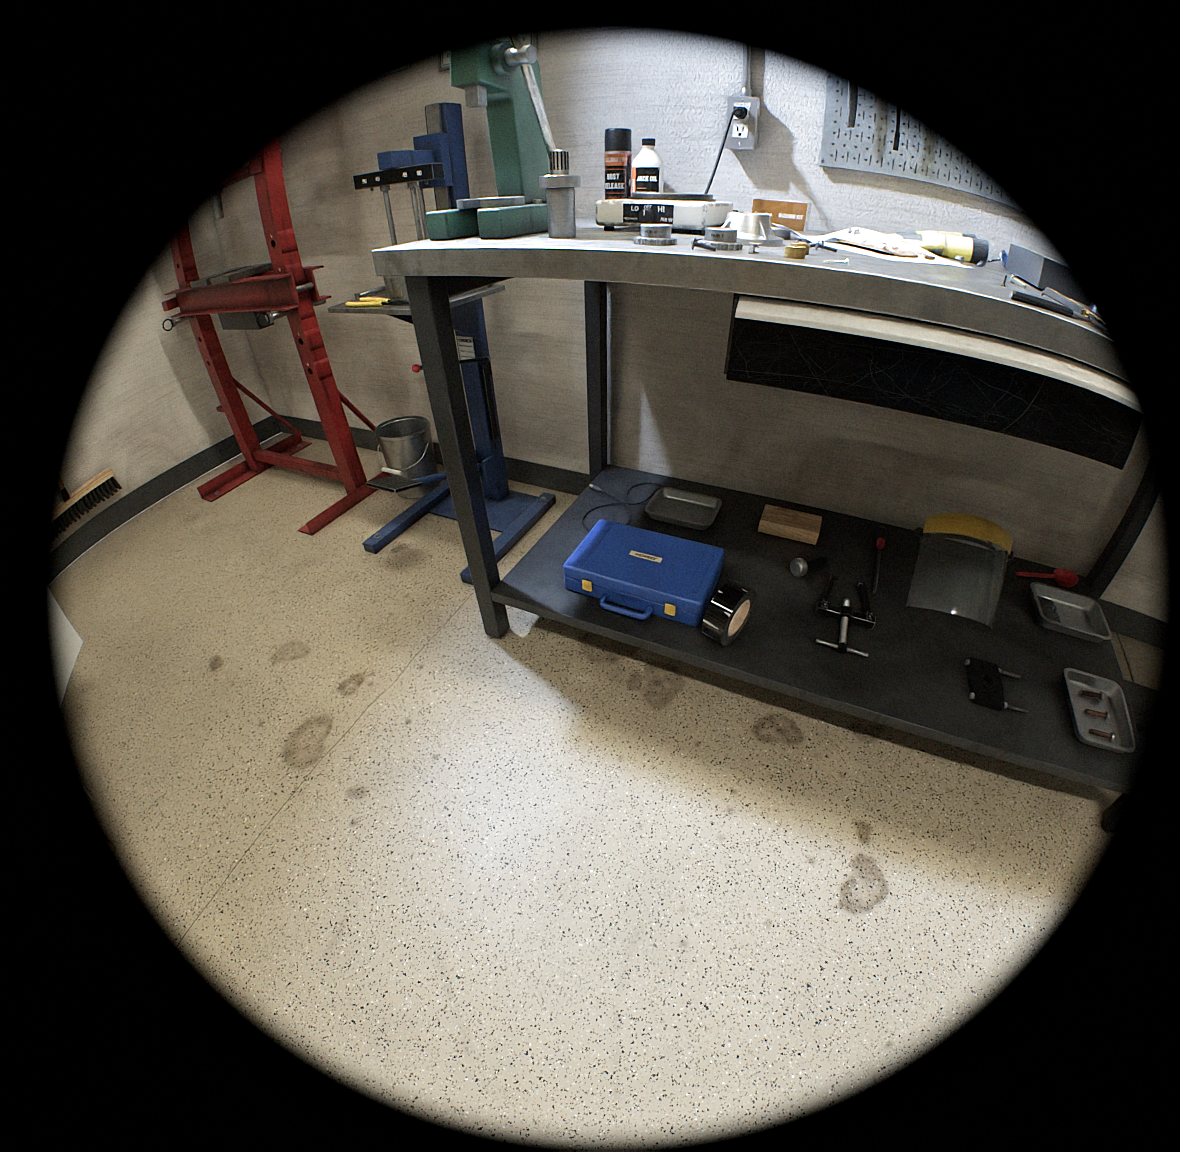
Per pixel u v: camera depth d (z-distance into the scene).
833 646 1.018
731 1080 0.619
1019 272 0.668
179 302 1.546
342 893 0.823
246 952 0.725
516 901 0.827
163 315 1.657
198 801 0.934
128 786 0.938
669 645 1.044
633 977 0.738
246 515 1.777
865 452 1.337
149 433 1.773
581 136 1.111
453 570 1.518
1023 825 0.892
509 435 1.811
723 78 0.915
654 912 0.815
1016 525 1.268
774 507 1.383
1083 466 1.096
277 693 1.158
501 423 1.792
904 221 0.969
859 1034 0.652
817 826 0.923
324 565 1.540
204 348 1.666
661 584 1.080
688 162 1.068
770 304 0.551
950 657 1.011
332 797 0.963
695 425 1.498
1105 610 1.274
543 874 0.864
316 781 0.988
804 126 0.926
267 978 0.698
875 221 0.995
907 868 0.851
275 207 1.180
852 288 0.500
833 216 1.024
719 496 1.504
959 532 1.062
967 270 0.636
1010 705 0.898
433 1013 0.689
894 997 0.689
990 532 1.037
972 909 0.782
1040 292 0.576
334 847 0.886
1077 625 1.073
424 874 0.857
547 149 0.746
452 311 1.269
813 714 1.120
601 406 1.491
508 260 0.633
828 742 1.064
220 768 0.997
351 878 0.844
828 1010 0.686
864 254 0.651
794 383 0.609
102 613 1.364
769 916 0.804
